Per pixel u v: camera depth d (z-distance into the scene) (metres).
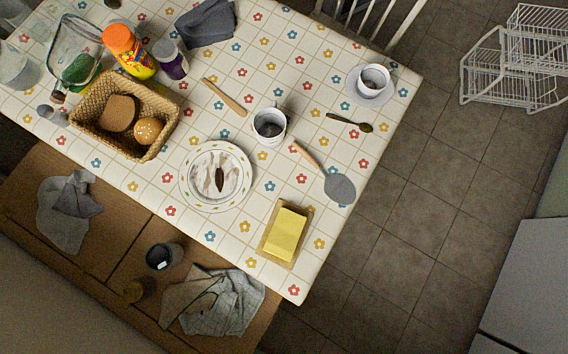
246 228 0.666
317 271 0.646
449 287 1.333
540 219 1.259
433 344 1.278
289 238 0.624
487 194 1.434
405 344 1.278
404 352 1.271
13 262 0.846
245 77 0.759
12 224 0.960
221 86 0.753
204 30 0.764
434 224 1.401
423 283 1.338
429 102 1.552
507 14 1.682
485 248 1.374
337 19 1.629
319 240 0.662
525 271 1.186
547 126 1.519
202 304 0.869
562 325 0.946
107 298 0.906
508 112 1.537
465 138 1.504
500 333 1.137
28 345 0.612
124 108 0.710
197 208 0.661
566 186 1.252
